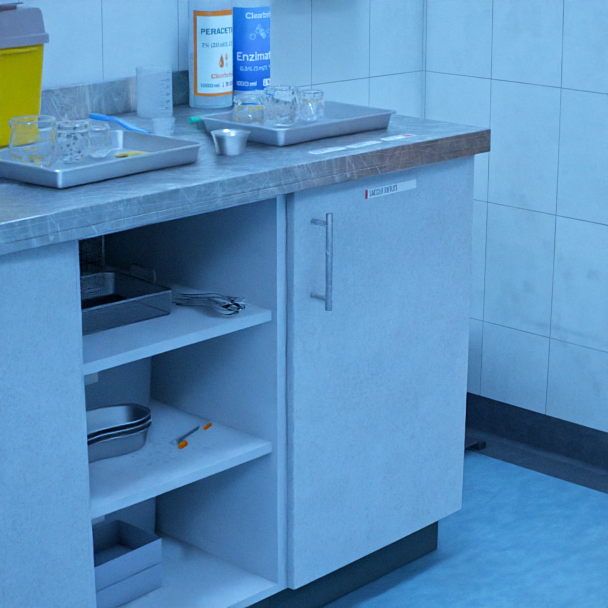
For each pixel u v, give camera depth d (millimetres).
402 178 2604
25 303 2045
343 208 2503
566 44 3249
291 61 3216
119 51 2855
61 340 2107
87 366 2195
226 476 2646
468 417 3686
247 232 2473
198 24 2882
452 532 3116
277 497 2561
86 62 2801
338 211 2495
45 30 2713
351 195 2511
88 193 2128
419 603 2802
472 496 3301
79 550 2213
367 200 2545
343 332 2569
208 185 2211
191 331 2351
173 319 2415
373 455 2705
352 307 2574
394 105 3505
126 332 2345
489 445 3601
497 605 2791
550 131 3332
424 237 2685
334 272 2519
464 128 2705
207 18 2869
